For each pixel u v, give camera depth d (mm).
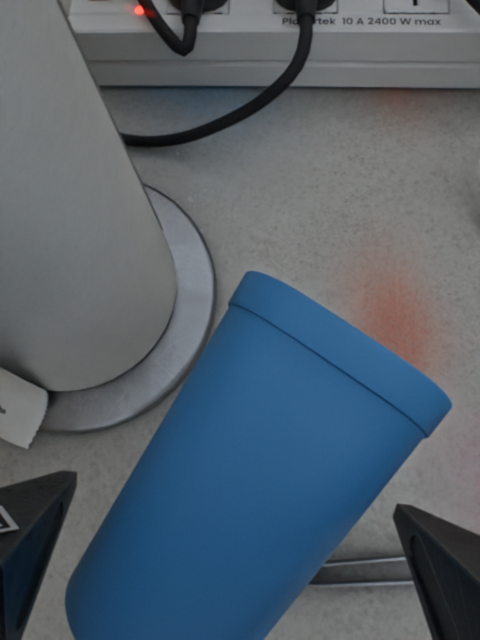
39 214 124
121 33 273
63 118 120
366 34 264
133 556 113
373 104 301
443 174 284
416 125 295
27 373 202
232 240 279
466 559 107
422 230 274
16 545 89
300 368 113
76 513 240
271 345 115
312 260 272
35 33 104
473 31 258
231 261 275
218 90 310
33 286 142
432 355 253
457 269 266
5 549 87
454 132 292
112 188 156
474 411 244
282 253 275
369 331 259
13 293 139
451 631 105
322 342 112
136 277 194
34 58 105
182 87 313
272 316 115
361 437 110
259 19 268
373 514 232
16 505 105
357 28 262
